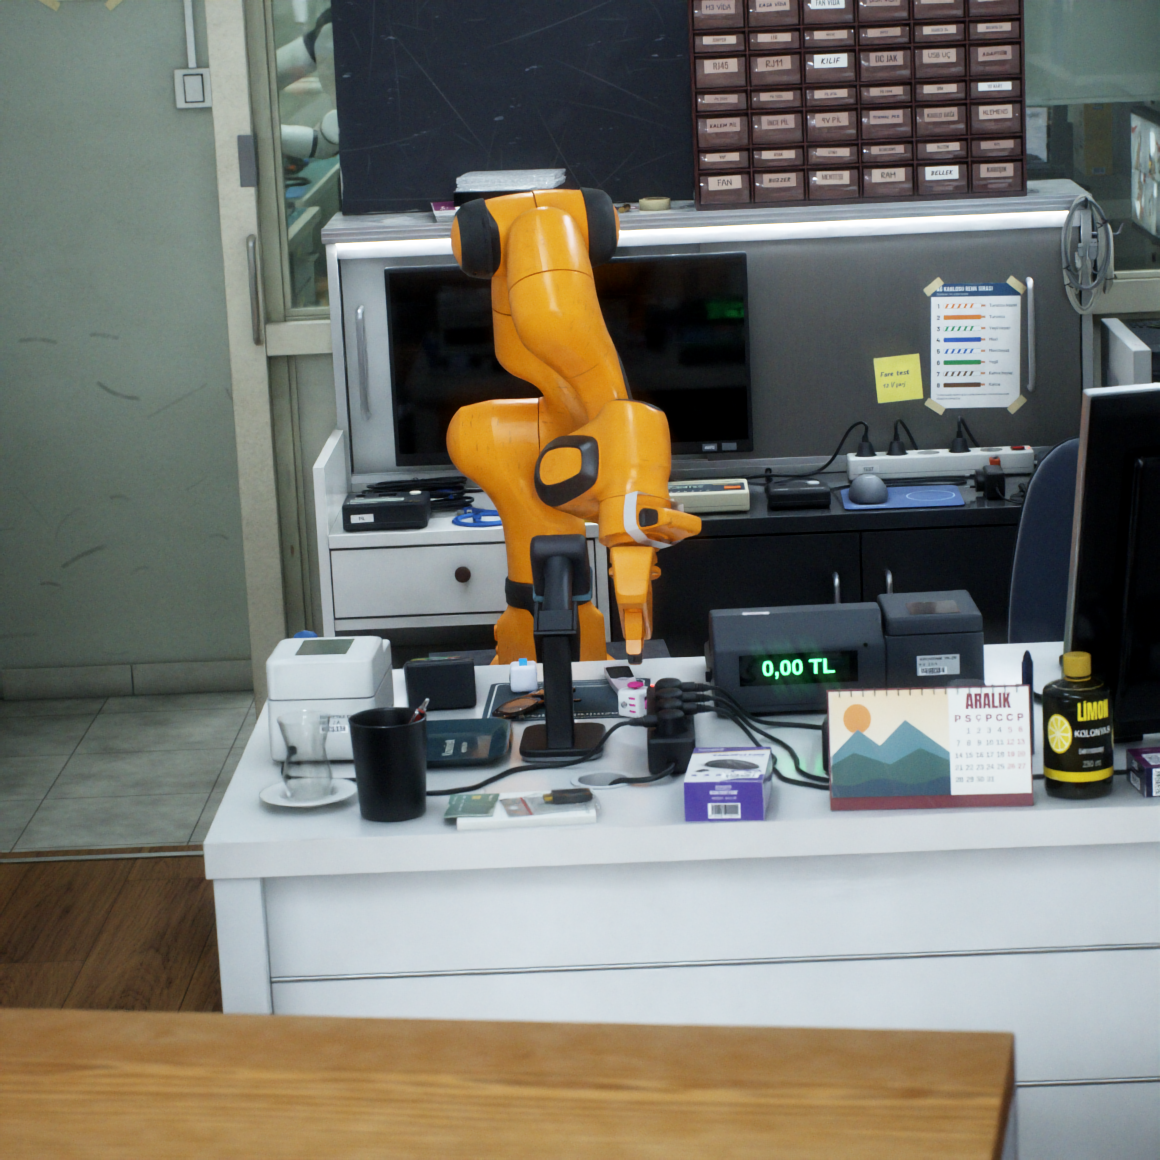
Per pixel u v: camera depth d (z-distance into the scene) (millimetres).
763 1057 2076
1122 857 3471
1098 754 3443
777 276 5399
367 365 5467
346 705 3712
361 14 5540
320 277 10776
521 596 4424
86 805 6306
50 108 6881
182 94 6860
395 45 5546
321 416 5827
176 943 5454
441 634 5805
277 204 5729
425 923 3501
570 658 3686
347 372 5471
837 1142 1933
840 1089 2016
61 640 7137
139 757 6636
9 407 7024
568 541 3774
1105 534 3536
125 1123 2018
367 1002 3522
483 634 5803
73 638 7136
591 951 3505
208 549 7086
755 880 3484
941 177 5366
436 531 5139
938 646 3827
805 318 5414
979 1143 1921
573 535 3782
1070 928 3490
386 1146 1961
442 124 5563
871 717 3451
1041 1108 3535
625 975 3510
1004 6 5445
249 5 5642
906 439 5456
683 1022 3521
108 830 6130
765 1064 2064
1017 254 5384
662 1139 1950
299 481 5841
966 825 3428
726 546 5139
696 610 5163
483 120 5561
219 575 7098
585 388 4105
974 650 3828
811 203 5378
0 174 6913
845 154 5361
